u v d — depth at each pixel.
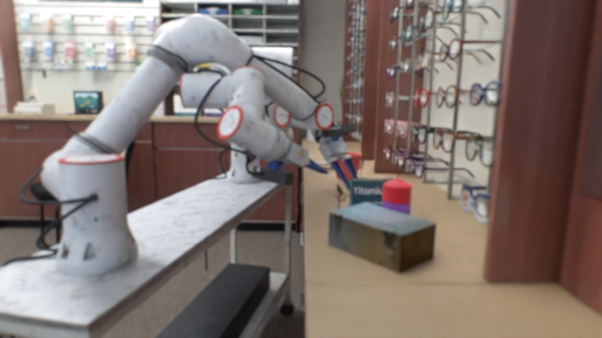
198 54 0.903
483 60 1.027
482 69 1.032
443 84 1.316
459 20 1.189
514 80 0.570
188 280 2.264
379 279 0.628
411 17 1.491
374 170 1.590
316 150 2.353
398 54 1.409
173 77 0.954
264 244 2.860
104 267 0.735
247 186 1.511
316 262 0.691
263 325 1.469
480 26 1.048
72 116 2.906
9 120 2.933
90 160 0.734
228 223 1.075
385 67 1.521
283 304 1.889
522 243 0.612
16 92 3.297
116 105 0.887
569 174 0.594
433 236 0.707
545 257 0.616
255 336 1.397
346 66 2.839
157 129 2.952
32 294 0.648
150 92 0.916
